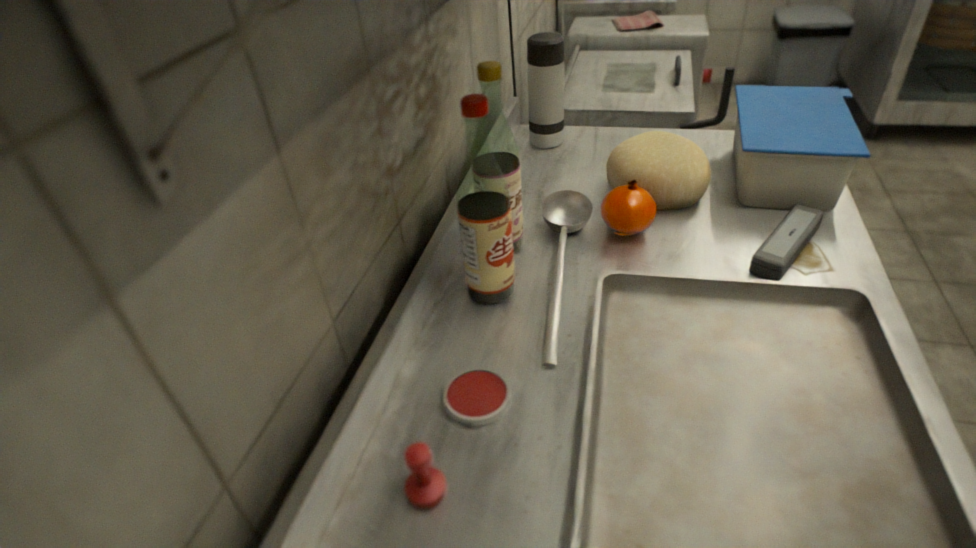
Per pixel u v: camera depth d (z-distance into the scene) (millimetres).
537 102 1078
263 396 513
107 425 358
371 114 667
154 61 367
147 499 395
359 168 650
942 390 1579
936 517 505
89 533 353
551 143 1123
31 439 312
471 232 710
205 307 432
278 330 526
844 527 507
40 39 297
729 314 726
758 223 878
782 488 539
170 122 384
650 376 658
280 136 503
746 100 975
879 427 582
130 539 384
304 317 567
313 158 557
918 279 1935
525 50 1462
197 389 432
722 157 1047
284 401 546
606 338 710
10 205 291
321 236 584
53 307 317
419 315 737
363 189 665
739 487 544
